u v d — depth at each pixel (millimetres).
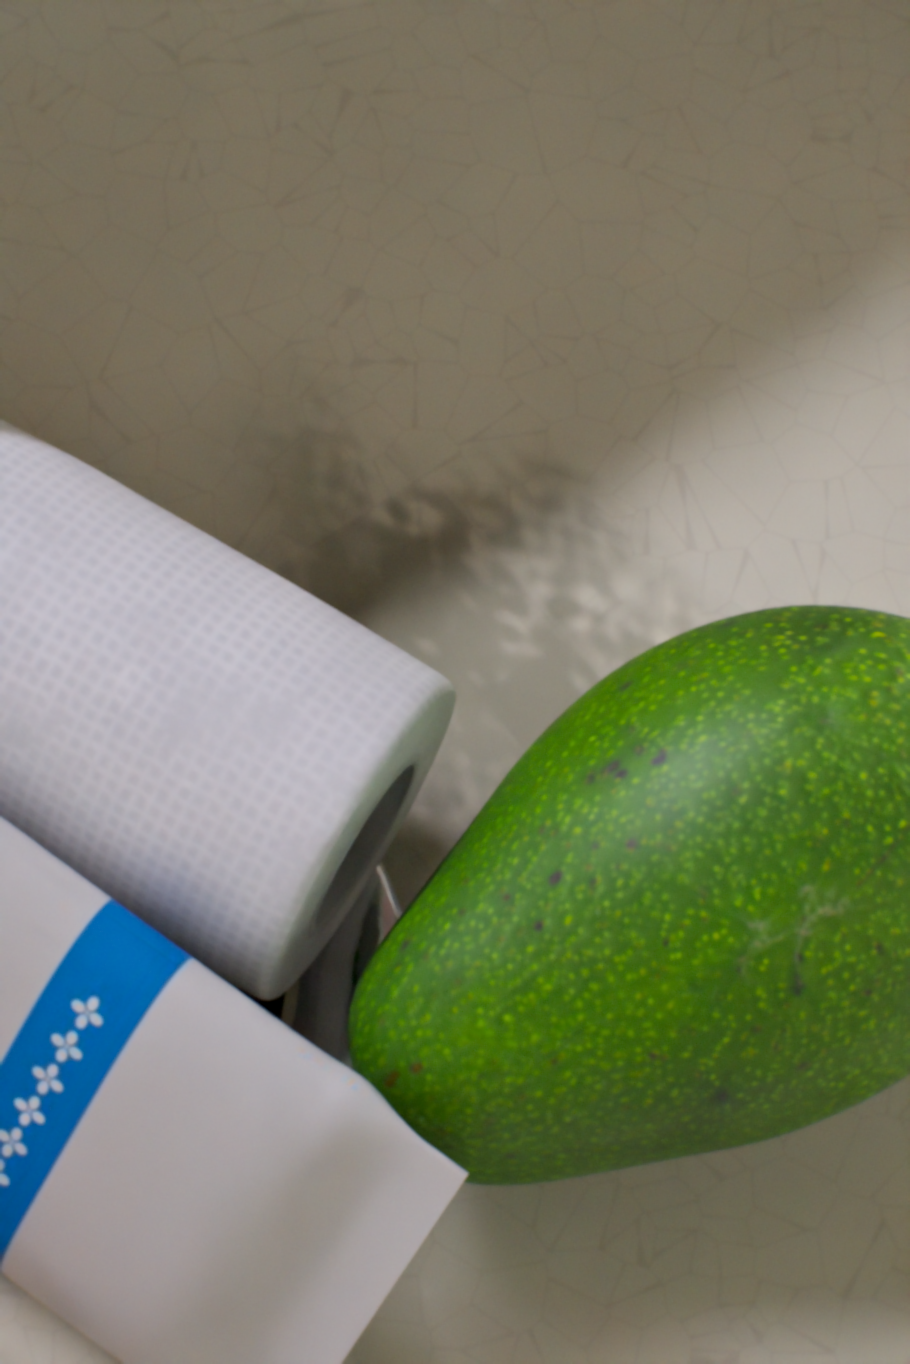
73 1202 347
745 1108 342
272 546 406
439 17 436
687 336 423
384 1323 364
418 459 413
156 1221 344
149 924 359
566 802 342
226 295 419
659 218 429
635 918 334
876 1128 378
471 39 436
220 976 364
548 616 404
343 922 384
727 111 436
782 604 409
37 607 350
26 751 351
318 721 348
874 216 431
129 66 426
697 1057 337
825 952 333
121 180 422
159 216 421
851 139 435
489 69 435
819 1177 375
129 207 421
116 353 413
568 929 337
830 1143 377
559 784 345
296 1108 337
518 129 432
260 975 354
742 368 422
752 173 433
